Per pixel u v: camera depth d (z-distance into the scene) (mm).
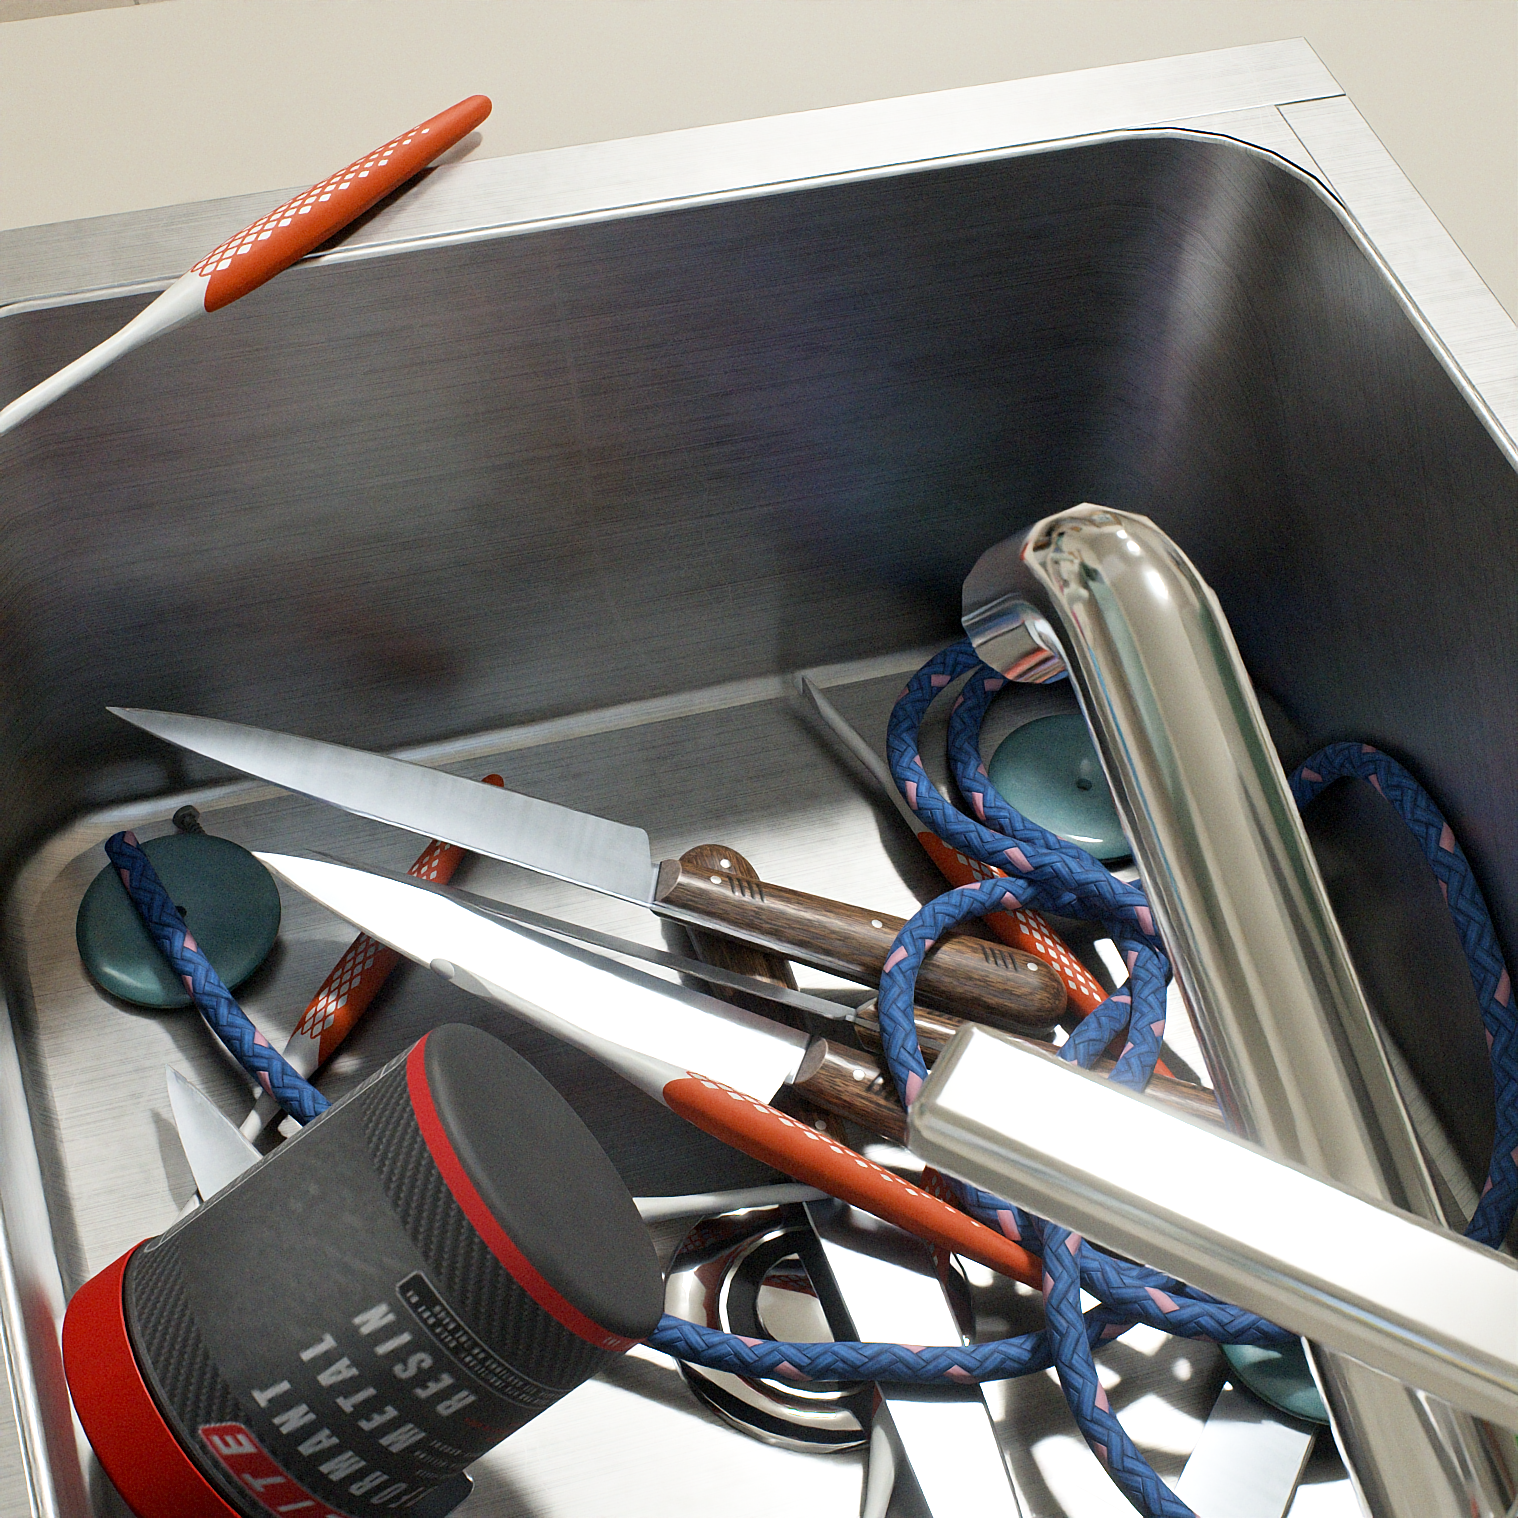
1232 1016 381
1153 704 394
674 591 759
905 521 768
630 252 677
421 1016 714
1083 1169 302
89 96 692
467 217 665
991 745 783
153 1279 573
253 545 704
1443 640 671
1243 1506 626
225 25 713
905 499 762
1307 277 702
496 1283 546
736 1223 679
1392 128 712
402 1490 570
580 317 686
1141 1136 305
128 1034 706
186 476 683
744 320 702
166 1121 690
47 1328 544
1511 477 632
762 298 699
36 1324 509
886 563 777
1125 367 750
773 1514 633
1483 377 648
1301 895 385
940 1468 626
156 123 686
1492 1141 687
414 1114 556
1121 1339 666
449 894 688
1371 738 711
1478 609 654
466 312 675
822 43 722
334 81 701
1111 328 741
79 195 667
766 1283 667
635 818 760
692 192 676
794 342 712
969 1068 310
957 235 704
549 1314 549
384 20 718
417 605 734
